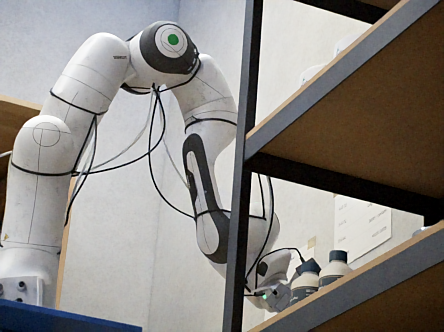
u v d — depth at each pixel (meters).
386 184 2.454
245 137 2.327
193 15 4.213
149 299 3.947
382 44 1.916
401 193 2.463
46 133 2.346
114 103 4.139
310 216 3.054
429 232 1.670
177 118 4.118
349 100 2.160
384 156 2.345
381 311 1.949
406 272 1.698
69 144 2.366
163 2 4.358
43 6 4.157
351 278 1.834
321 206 3.013
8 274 2.293
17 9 4.113
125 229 3.996
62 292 3.837
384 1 2.585
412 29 1.945
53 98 2.482
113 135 4.096
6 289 2.278
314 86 2.103
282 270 2.592
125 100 4.160
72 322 2.208
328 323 2.018
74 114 2.473
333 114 2.210
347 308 1.823
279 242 3.181
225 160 3.646
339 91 2.134
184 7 4.320
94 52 2.518
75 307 3.837
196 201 2.553
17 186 2.373
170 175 4.050
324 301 1.892
